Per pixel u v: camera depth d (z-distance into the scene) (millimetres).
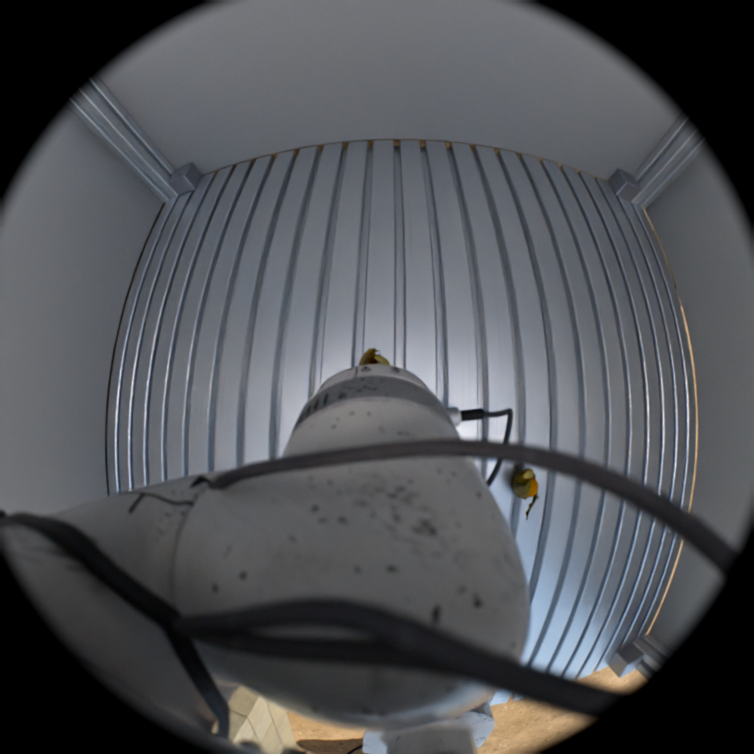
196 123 201
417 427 73
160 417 238
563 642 154
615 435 192
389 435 67
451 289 230
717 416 139
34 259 111
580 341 212
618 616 146
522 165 263
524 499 179
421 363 222
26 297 112
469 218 242
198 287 258
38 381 140
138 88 106
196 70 121
